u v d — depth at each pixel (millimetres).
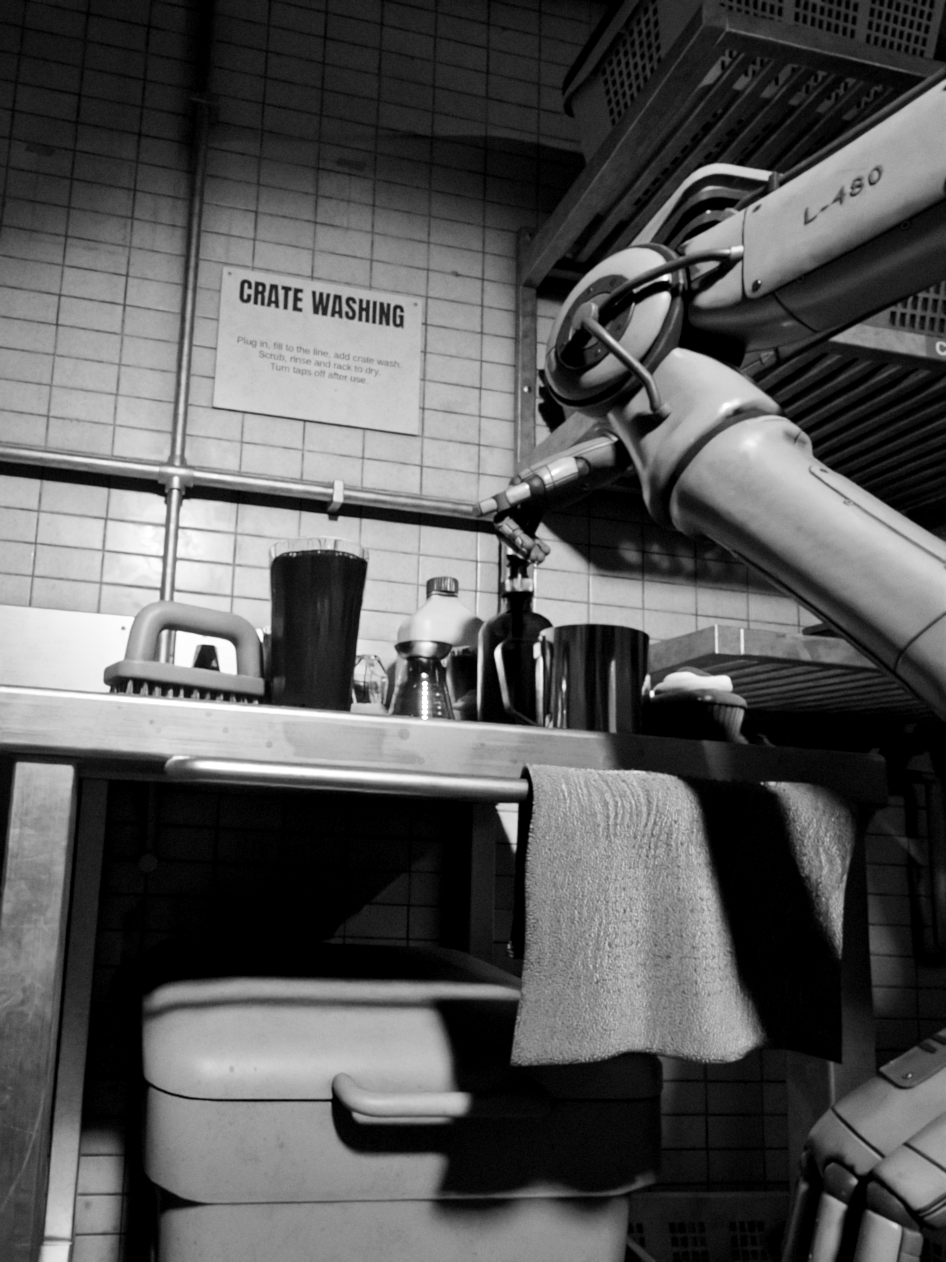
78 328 1112
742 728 1213
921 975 1213
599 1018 393
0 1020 422
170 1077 510
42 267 1114
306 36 1232
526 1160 534
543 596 1183
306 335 1164
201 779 397
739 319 379
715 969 413
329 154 1214
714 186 853
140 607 1078
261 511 1125
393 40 1258
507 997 645
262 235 1178
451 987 670
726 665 883
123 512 1090
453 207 1239
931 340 831
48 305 1108
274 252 1178
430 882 1100
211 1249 512
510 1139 534
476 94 1272
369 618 1132
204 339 1142
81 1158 981
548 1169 536
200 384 1132
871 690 961
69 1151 926
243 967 701
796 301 358
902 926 1217
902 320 881
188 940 852
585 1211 554
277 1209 519
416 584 1151
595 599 1197
